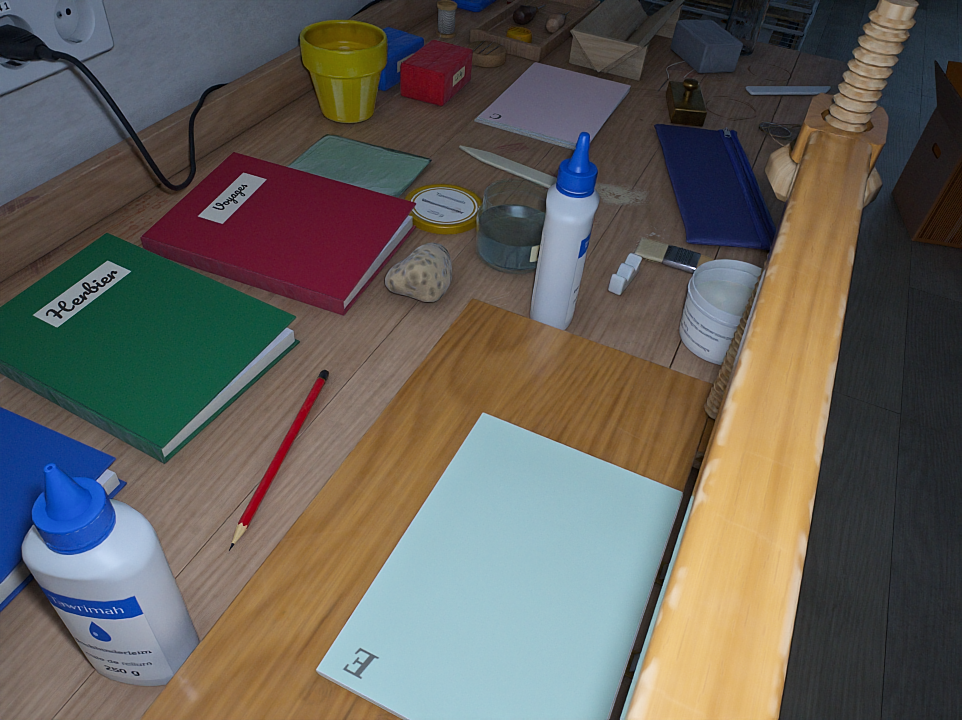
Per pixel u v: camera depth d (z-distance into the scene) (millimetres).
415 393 548
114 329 600
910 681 1359
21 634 441
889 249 2404
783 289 282
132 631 377
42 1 596
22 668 427
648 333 682
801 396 241
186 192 793
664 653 175
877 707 1320
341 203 746
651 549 461
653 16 1215
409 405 539
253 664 396
